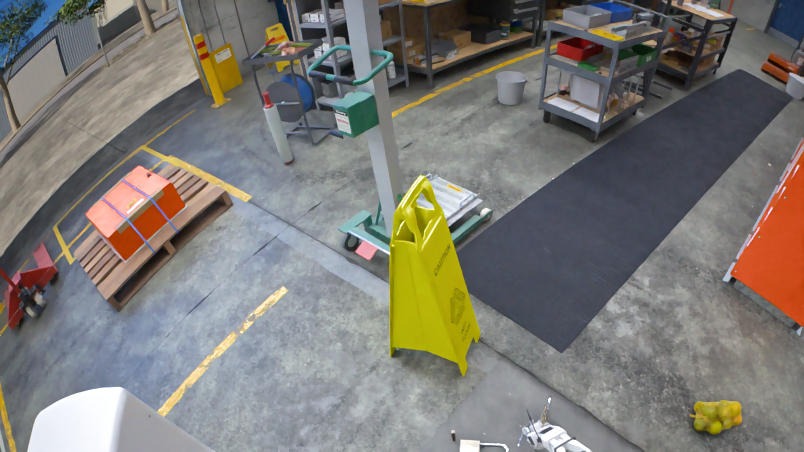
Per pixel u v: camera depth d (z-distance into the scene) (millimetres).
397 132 2868
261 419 1965
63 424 727
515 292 2292
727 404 2031
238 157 2765
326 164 2696
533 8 3149
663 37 2386
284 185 2604
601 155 2855
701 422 2017
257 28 3041
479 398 1212
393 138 1686
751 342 2304
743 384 2194
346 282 2281
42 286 2157
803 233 1844
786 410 2158
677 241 2558
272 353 2098
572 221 2534
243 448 1908
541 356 2166
